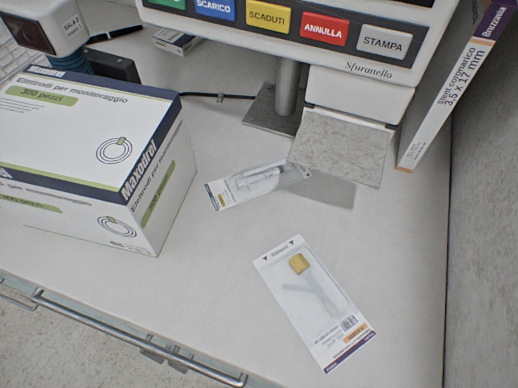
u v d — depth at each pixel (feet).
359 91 1.248
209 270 1.348
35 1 1.270
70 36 1.362
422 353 1.198
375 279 1.353
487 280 1.085
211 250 1.399
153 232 1.273
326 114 1.389
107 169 1.014
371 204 1.566
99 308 1.247
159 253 1.375
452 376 1.115
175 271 1.340
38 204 1.190
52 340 3.825
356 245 1.439
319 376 1.143
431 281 1.357
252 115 1.840
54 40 1.318
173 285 1.307
